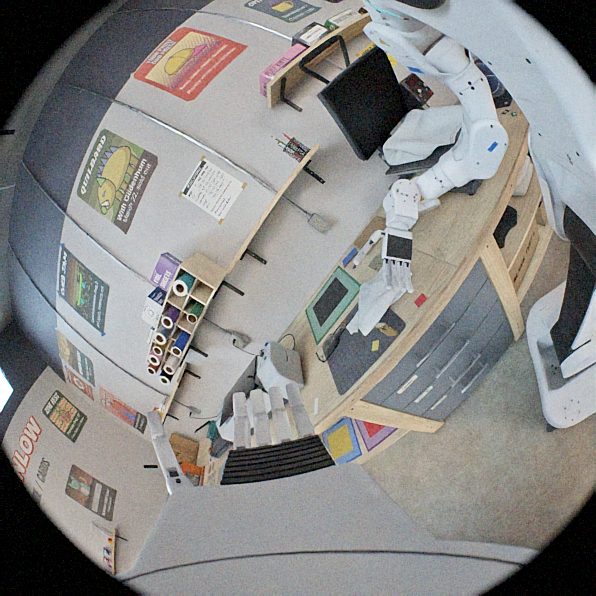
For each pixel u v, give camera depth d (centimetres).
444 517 49.0
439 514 52.4
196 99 70.8
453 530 38.8
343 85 50.4
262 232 104.5
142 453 139.8
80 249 83.1
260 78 59.7
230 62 64.8
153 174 81.8
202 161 85.5
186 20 38.7
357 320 71.6
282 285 116.6
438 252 52.8
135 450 136.0
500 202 41.2
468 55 14.3
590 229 10.3
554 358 42.9
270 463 10.9
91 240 83.9
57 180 58.4
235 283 111.8
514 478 36.5
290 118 84.7
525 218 58.1
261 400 20.3
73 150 55.9
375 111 64.9
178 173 85.1
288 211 102.7
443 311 56.0
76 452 71.1
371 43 67.1
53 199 62.1
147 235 92.9
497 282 56.7
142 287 102.4
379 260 81.6
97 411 131.9
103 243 87.1
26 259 63.7
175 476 9.1
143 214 88.3
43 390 77.5
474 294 56.3
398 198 48.3
